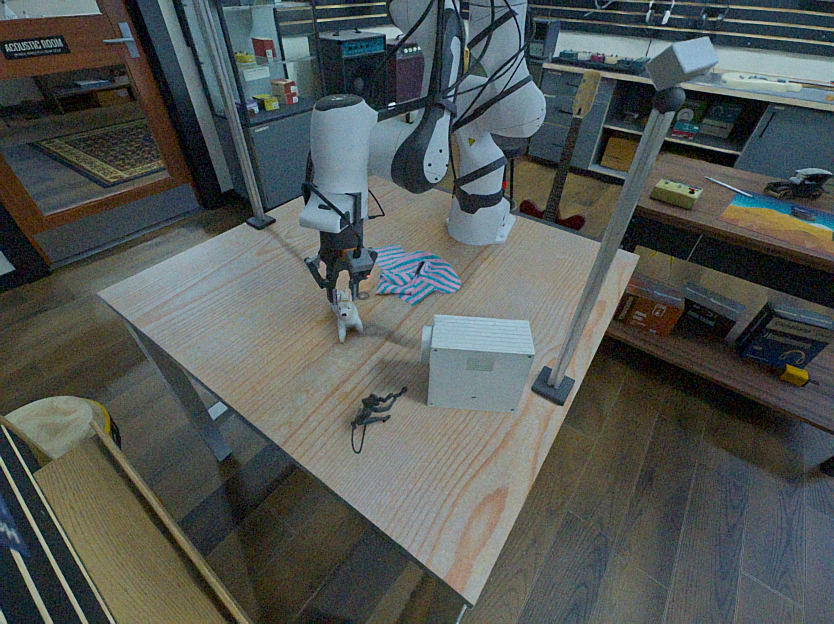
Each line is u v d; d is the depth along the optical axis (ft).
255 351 2.439
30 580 1.209
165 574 1.640
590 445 4.689
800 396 4.543
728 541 3.911
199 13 2.573
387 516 1.721
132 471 1.880
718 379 4.713
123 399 5.042
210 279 2.981
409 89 10.814
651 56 10.037
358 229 2.139
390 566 3.695
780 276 3.765
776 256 3.639
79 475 1.948
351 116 1.787
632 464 4.513
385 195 4.127
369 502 1.765
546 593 3.554
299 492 4.202
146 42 6.835
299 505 4.100
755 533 3.972
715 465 4.521
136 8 6.482
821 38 8.118
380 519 1.710
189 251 3.263
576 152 10.553
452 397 2.093
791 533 3.977
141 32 6.764
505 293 2.927
